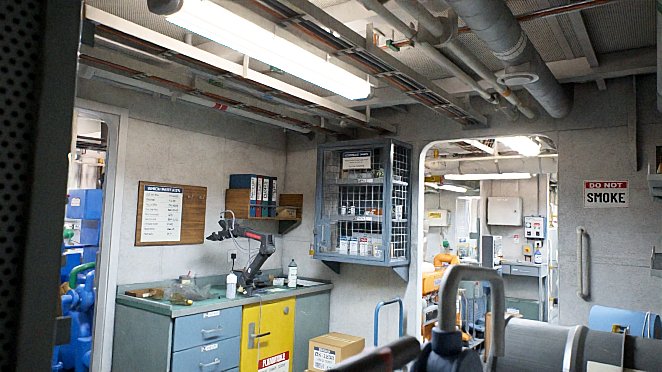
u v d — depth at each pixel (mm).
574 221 2651
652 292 2414
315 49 1954
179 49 1831
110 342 2667
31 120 469
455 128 3114
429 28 1559
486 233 7106
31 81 470
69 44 487
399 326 3103
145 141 2881
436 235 10177
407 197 3241
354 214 3237
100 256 2735
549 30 1987
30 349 452
